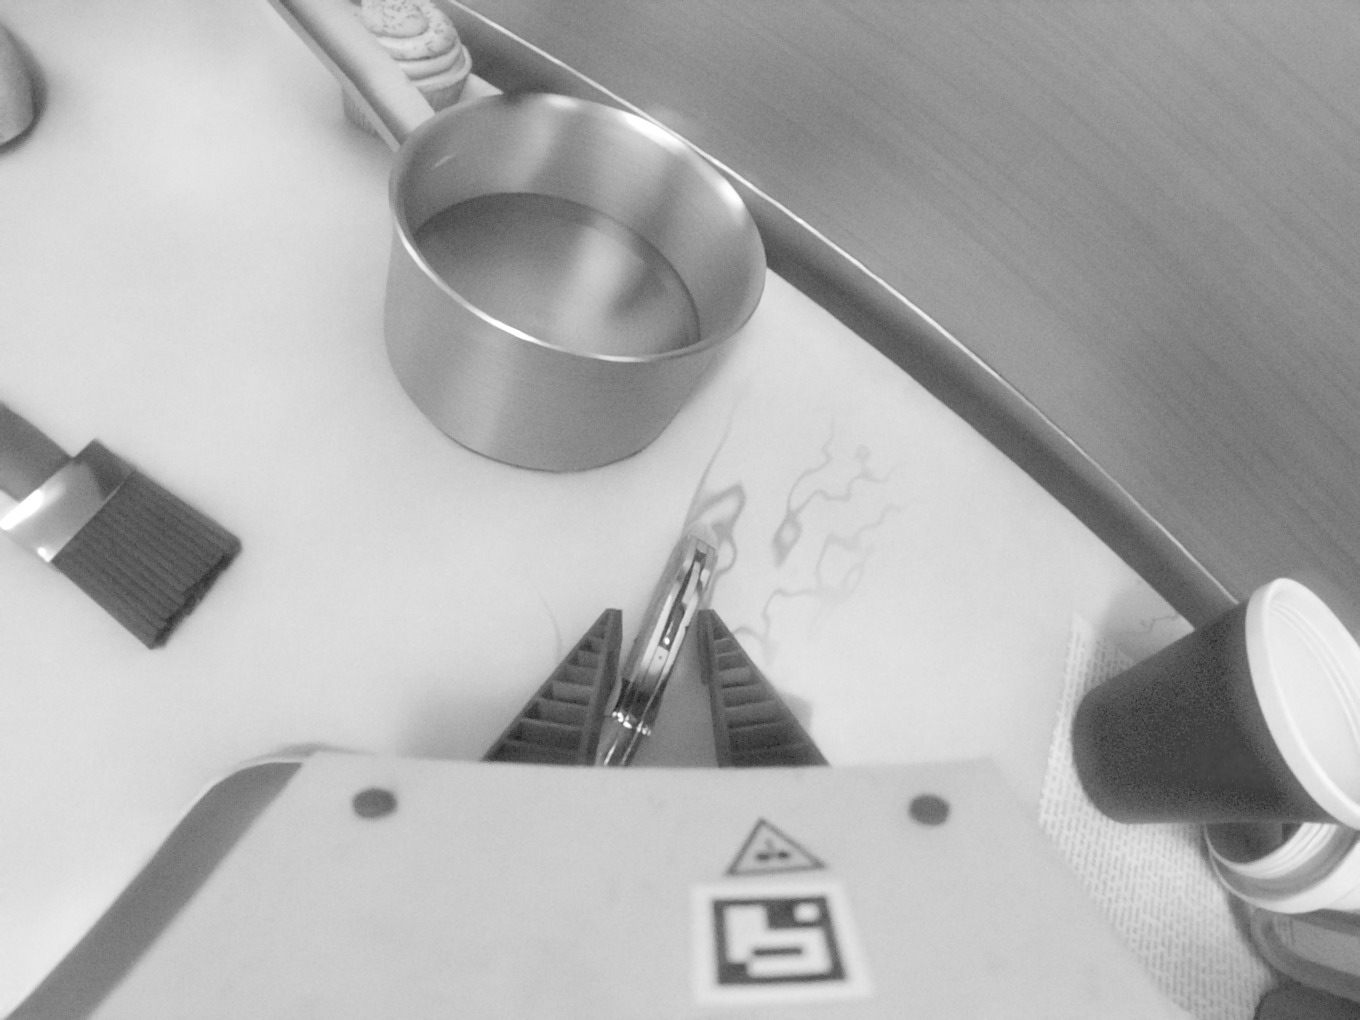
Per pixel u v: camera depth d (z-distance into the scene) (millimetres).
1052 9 227
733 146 336
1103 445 349
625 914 76
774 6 276
